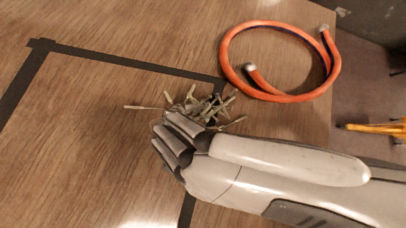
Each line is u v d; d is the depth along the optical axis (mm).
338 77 1484
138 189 189
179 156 75
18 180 161
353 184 51
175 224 193
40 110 177
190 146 81
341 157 55
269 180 58
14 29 184
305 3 334
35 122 174
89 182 177
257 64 271
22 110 172
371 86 1595
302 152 56
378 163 58
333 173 52
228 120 237
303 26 320
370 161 59
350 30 1617
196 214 202
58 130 178
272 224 227
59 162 173
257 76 243
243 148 58
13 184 160
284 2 317
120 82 205
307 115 281
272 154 56
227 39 242
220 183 63
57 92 184
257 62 272
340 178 51
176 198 199
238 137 63
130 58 214
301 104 282
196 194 84
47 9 197
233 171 62
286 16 312
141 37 223
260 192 59
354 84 1529
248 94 245
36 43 187
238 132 238
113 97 200
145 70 217
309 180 55
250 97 255
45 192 165
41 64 185
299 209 56
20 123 170
